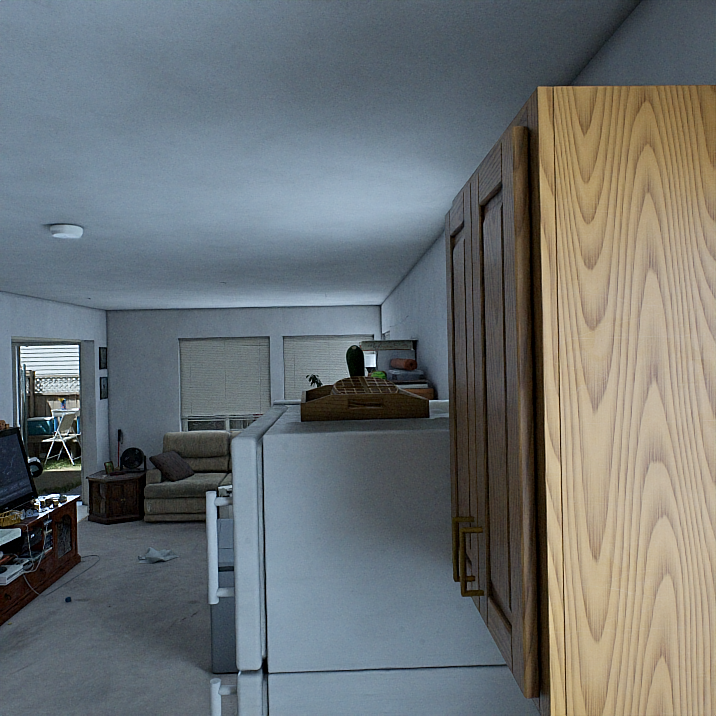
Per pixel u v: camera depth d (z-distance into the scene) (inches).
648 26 40.42
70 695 130.07
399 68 50.34
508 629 31.00
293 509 47.75
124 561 214.74
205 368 301.63
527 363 28.17
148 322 299.30
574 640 27.18
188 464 284.00
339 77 51.74
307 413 56.46
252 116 59.80
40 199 89.12
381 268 170.88
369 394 56.91
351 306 301.89
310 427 51.75
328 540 47.83
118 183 81.80
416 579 48.02
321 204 95.81
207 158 72.24
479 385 36.04
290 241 126.78
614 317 27.20
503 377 30.98
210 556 48.94
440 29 44.36
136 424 299.26
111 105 56.46
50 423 432.34
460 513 43.16
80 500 308.04
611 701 27.23
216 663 136.89
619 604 27.23
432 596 48.05
